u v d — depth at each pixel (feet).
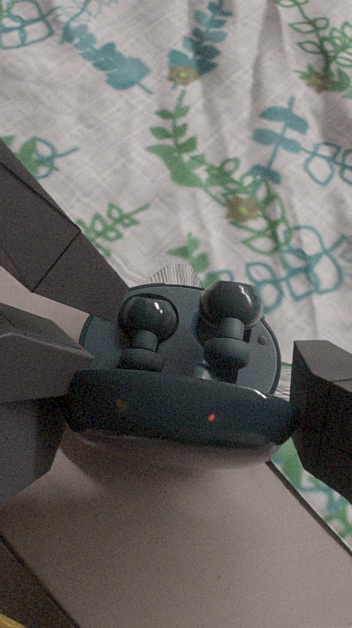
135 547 0.487
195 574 0.483
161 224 0.612
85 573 0.476
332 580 0.491
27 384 0.358
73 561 0.478
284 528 0.505
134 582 0.476
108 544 0.486
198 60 0.714
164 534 0.494
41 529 0.486
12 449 0.374
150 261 0.593
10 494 0.379
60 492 0.499
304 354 0.419
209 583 0.481
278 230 0.622
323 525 0.509
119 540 0.488
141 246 0.599
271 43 0.738
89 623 0.461
